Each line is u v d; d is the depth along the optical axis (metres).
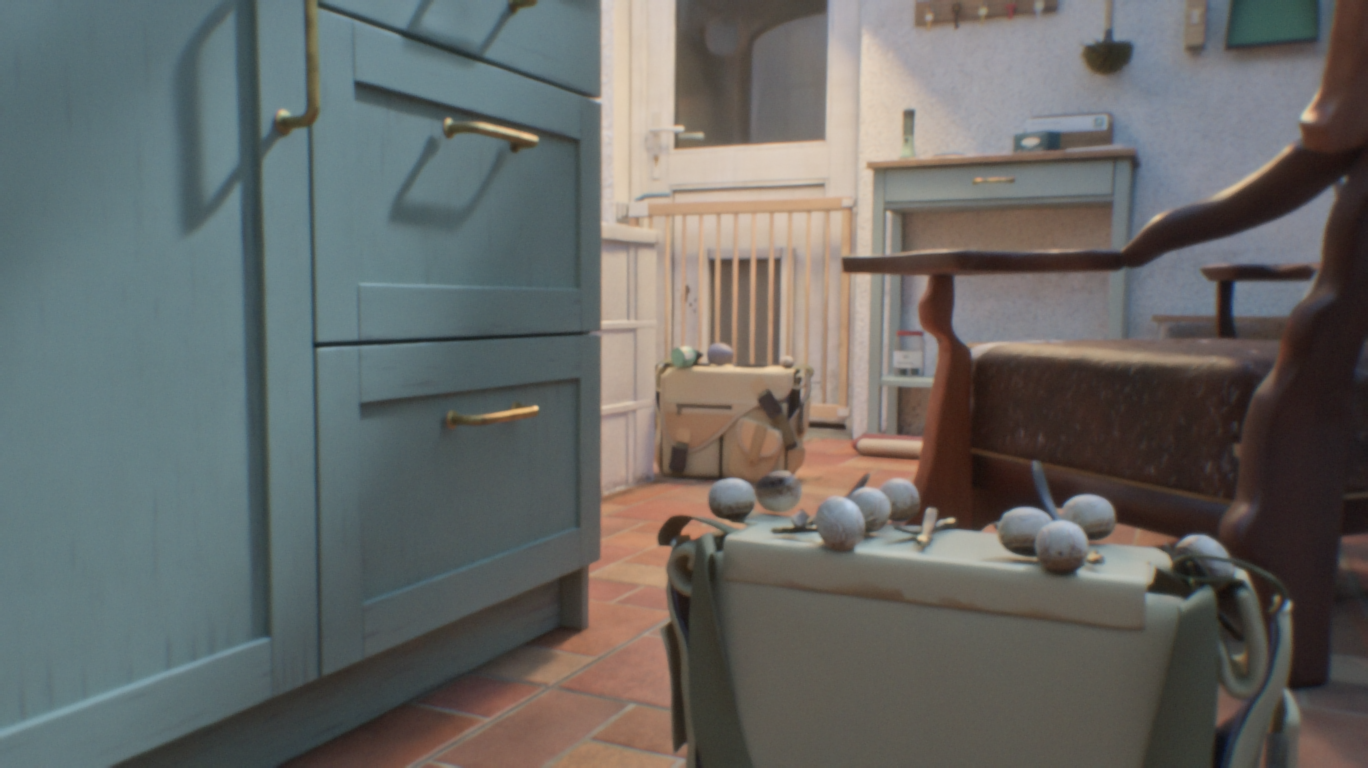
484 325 1.220
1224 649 0.663
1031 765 0.690
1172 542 2.070
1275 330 3.019
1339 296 1.252
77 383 0.795
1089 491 1.639
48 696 0.787
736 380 2.688
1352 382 1.318
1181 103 3.079
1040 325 3.283
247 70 0.920
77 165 0.788
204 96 0.883
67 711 0.793
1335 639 1.485
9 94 0.743
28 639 0.771
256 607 0.954
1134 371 1.555
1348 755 1.105
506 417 1.202
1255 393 1.304
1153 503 1.529
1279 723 0.711
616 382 2.530
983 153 3.319
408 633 1.126
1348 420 1.335
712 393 2.708
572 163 1.387
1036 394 1.736
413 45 1.094
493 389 1.255
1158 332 2.962
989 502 1.913
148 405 0.848
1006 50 3.270
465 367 1.192
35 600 0.775
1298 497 1.304
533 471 1.337
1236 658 0.709
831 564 0.734
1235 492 1.311
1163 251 1.437
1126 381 1.563
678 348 2.708
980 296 3.353
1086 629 0.672
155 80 0.842
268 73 0.930
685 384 2.727
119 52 0.814
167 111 0.853
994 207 3.178
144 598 0.853
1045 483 0.733
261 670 0.952
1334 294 1.253
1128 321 3.149
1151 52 3.103
